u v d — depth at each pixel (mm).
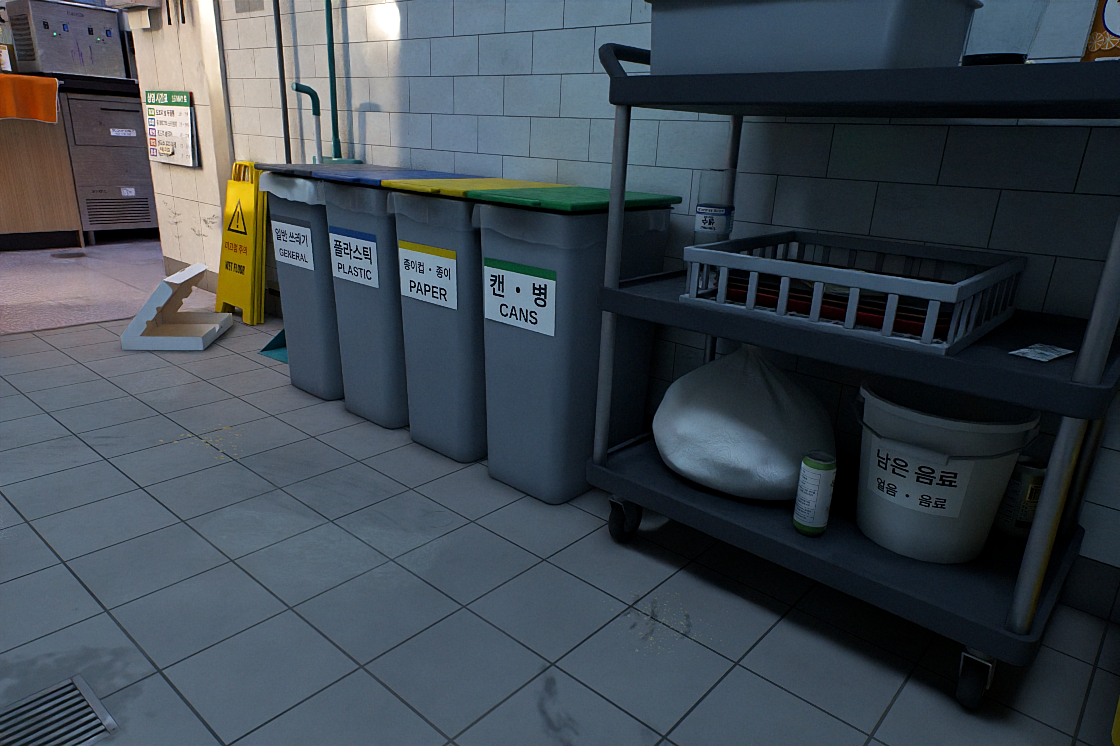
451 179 1805
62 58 4175
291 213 1998
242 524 1458
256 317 2870
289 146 2626
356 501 1564
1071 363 979
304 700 1025
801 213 1490
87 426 1882
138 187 4466
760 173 1529
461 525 1487
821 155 1441
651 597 1283
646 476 1373
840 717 1039
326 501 1559
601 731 993
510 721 1003
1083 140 1176
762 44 1067
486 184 1695
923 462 1085
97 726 979
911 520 1124
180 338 2509
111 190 4365
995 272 1054
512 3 1871
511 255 1479
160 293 2458
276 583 1278
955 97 871
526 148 1939
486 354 1603
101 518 1462
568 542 1443
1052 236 1226
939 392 1250
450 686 1060
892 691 1094
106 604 1210
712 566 1385
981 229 1289
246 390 2177
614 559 1392
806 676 1114
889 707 1063
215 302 3193
